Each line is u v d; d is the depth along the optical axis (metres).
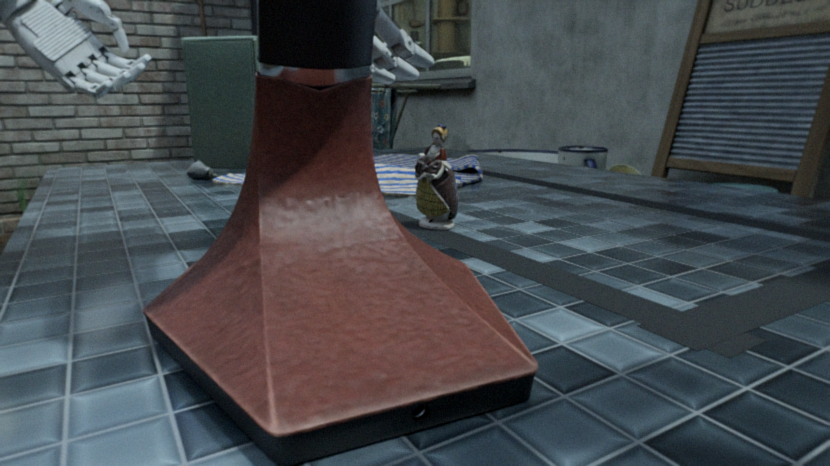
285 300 0.224
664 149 1.277
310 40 0.241
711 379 0.220
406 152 1.155
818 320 0.278
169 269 0.365
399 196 0.635
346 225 0.269
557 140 1.733
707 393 0.210
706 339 0.256
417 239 0.319
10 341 0.257
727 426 0.188
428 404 0.183
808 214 0.529
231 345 0.208
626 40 1.466
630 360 0.236
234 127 0.877
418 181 0.479
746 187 1.009
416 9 4.334
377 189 0.286
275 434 0.162
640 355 0.241
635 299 0.307
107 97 3.404
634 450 0.176
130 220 0.514
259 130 0.259
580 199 0.612
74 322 0.279
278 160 0.264
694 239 0.437
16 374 0.226
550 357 0.239
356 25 0.248
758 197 0.620
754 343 0.252
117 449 0.177
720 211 0.545
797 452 0.174
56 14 0.662
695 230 0.467
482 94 2.033
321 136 0.268
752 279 0.341
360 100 0.272
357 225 0.271
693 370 0.227
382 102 2.135
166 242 0.434
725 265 0.369
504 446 0.178
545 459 0.172
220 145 0.889
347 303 0.227
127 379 0.222
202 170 0.764
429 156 0.463
